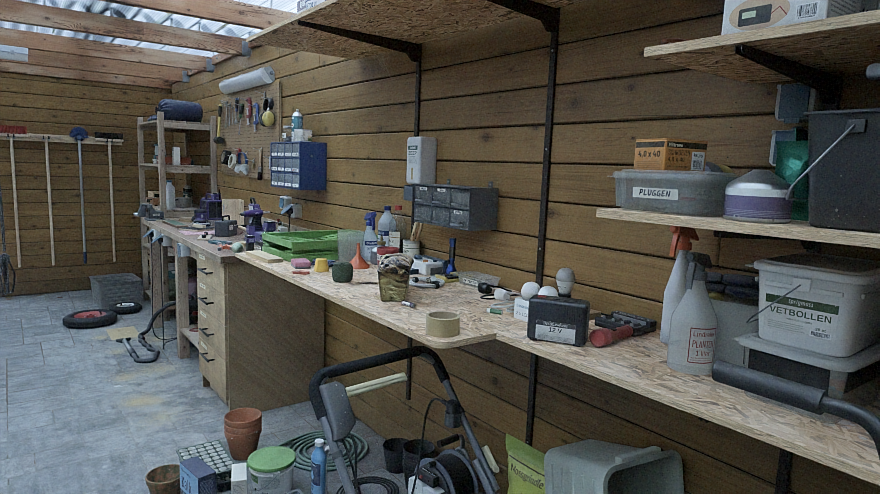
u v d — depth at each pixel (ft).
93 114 18.748
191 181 18.742
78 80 18.376
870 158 2.811
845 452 3.024
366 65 9.340
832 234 2.857
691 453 5.154
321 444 7.665
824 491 4.310
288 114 12.004
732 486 4.870
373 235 8.432
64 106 18.245
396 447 8.868
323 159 10.640
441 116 7.819
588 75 5.830
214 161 16.190
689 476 5.182
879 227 2.823
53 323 15.414
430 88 7.986
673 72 5.099
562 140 6.148
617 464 4.842
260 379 10.376
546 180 6.313
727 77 4.281
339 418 4.589
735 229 3.238
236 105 14.166
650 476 5.432
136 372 12.137
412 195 7.841
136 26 12.132
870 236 2.731
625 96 5.496
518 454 6.449
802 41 3.093
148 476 7.576
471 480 7.129
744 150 4.640
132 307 16.622
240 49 13.472
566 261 6.197
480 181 7.253
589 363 4.285
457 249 7.701
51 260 18.596
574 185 6.054
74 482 7.997
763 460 4.655
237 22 10.539
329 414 4.584
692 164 3.751
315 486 7.676
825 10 2.913
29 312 16.382
